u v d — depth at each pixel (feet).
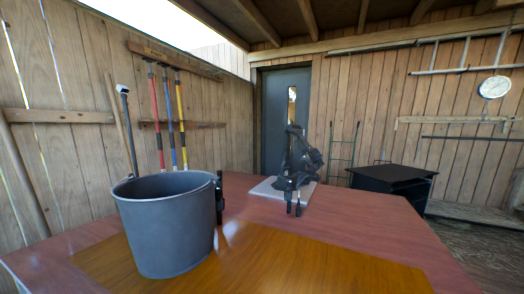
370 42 7.619
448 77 6.971
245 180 4.579
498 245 5.665
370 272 1.772
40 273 1.698
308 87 9.951
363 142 8.651
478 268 4.723
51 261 1.845
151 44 4.879
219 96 7.734
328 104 8.935
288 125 3.545
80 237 2.232
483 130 6.879
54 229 3.531
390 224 2.647
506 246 5.624
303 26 7.941
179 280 1.645
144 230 1.480
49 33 3.221
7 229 3.017
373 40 7.564
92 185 4.010
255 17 6.534
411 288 1.604
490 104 6.661
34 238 3.304
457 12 6.519
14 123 2.973
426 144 7.679
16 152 2.778
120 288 1.556
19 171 2.785
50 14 3.206
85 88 3.737
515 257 5.149
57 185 3.507
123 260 1.871
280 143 11.334
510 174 6.829
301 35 8.786
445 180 7.670
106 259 1.880
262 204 3.232
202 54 11.338
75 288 1.552
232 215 2.828
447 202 7.286
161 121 4.917
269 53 9.459
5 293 3.065
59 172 3.513
